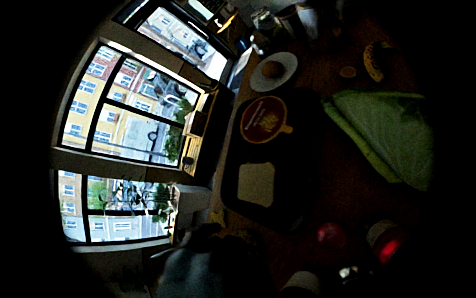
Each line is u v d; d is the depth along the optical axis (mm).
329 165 213
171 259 77
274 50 382
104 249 872
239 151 384
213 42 1915
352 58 194
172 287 56
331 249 133
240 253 145
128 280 986
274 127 258
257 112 301
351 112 140
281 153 288
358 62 184
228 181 385
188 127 1529
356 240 141
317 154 216
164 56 1261
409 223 84
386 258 54
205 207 1744
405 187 105
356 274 105
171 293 51
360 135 136
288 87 313
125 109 1156
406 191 103
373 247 82
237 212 315
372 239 92
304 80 282
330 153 216
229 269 68
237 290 55
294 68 291
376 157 115
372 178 152
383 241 70
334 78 226
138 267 1195
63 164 567
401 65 110
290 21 256
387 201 124
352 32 186
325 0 109
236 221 336
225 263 67
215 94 1646
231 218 351
